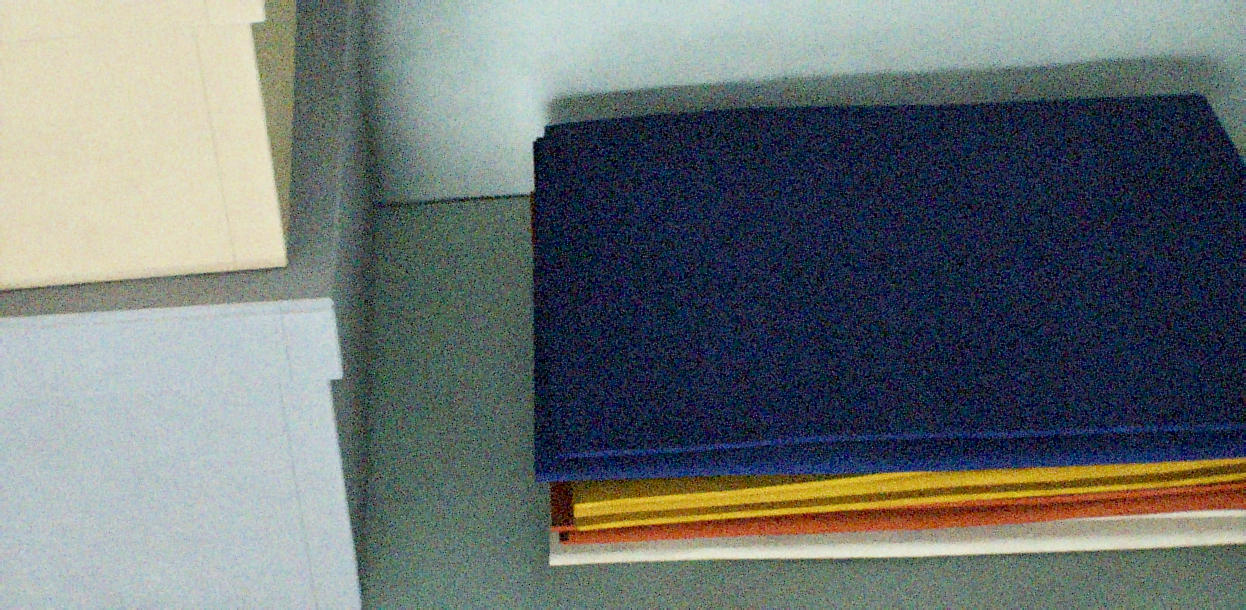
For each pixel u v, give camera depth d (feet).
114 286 1.399
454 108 2.027
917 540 1.612
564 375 1.647
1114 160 1.845
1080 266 1.716
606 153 1.912
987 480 1.577
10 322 1.377
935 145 1.887
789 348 1.649
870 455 1.550
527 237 2.036
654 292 1.726
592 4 1.948
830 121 1.932
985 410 1.573
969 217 1.785
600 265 1.768
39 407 1.448
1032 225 1.769
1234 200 1.783
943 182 1.833
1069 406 1.569
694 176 1.870
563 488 1.637
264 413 1.458
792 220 1.803
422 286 1.978
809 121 1.935
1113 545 1.603
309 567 1.572
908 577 1.612
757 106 2.035
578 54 1.987
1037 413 1.566
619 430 1.585
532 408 1.814
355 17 1.777
